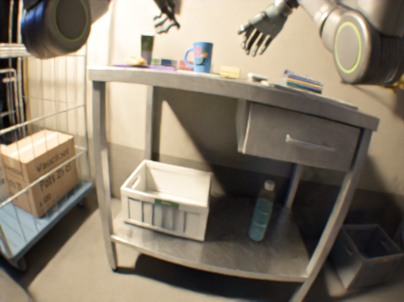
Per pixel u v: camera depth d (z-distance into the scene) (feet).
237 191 4.001
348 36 0.727
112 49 3.665
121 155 4.268
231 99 3.544
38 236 2.466
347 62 0.777
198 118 3.745
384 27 0.554
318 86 2.467
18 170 2.479
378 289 2.460
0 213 2.475
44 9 0.640
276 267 2.383
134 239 2.611
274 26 1.784
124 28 3.511
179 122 3.831
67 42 0.802
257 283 2.965
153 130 3.970
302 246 2.740
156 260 3.240
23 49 2.276
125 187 2.789
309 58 3.078
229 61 3.371
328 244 2.007
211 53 2.505
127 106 3.934
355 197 3.552
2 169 2.579
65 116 4.306
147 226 2.820
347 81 0.817
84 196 4.002
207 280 2.990
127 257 3.173
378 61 0.624
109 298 2.389
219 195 3.943
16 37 10.110
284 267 2.377
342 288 2.678
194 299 2.641
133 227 2.823
